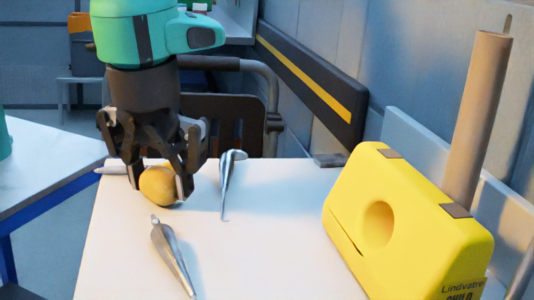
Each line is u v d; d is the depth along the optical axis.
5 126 0.836
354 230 0.461
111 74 0.457
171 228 0.477
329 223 0.512
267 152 1.069
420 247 0.372
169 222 0.524
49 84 3.269
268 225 0.539
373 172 0.465
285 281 0.446
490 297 0.442
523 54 0.462
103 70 3.017
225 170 0.624
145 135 0.512
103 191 0.574
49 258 1.736
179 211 0.549
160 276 0.434
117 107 0.475
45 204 0.740
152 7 0.419
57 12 3.093
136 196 0.571
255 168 0.682
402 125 0.678
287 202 0.595
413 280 0.365
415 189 0.409
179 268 0.423
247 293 0.424
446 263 0.344
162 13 0.429
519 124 0.471
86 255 0.450
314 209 0.584
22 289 1.108
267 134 1.058
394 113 0.702
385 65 0.776
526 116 0.462
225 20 2.089
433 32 0.632
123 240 0.482
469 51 0.554
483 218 0.497
